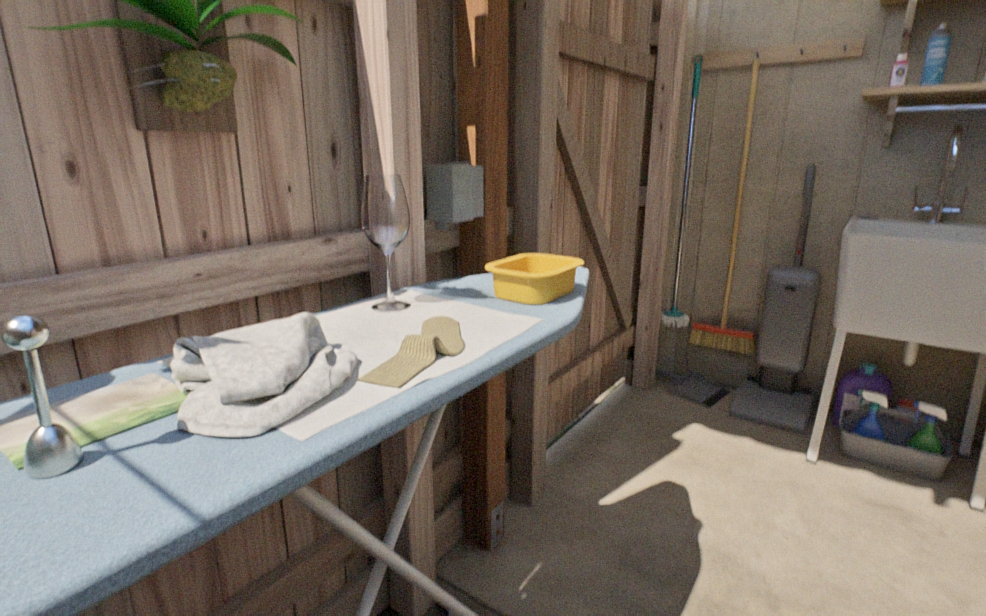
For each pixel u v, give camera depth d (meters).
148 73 0.771
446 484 1.509
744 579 1.483
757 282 2.515
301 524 1.155
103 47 0.738
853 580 1.480
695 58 2.375
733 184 2.482
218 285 0.884
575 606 1.394
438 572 1.505
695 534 1.656
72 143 0.727
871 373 2.193
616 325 2.495
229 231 0.923
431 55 1.249
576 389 2.235
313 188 1.046
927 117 2.036
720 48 2.390
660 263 2.479
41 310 0.698
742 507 1.781
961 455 2.074
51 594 0.339
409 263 1.119
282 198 0.995
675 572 1.507
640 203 2.458
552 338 0.840
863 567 1.526
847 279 1.814
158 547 0.387
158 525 0.397
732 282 2.580
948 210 2.007
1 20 0.652
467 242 1.366
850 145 2.194
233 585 1.041
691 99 2.506
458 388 0.656
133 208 0.799
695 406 2.480
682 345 2.793
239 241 0.941
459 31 1.242
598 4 1.864
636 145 2.345
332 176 1.078
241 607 1.021
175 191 0.842
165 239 0.842
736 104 2.402
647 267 2.503
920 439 1.931
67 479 0.452
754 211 2.455
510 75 1.512
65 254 0.740
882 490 1.871
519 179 1.529
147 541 0.384
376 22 0.980
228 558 1.023
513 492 1.815
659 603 1.404
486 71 1.225
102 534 0.388
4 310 0.667
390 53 0.989
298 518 1.145
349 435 0.527
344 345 0.760
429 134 1.285
